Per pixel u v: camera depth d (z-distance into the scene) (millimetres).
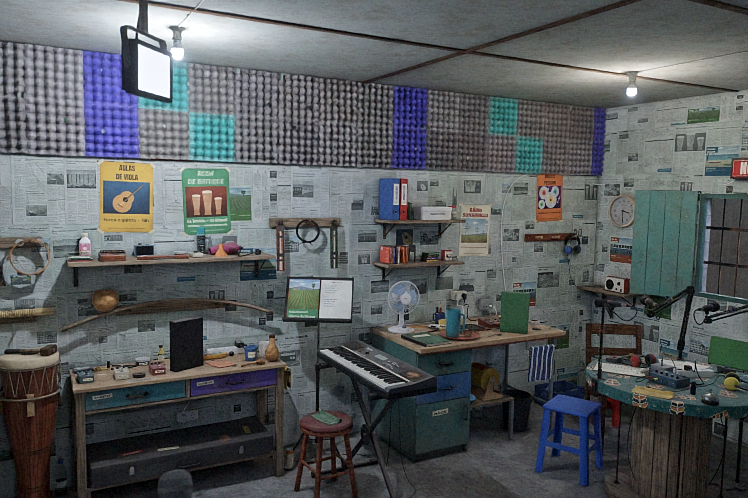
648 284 5059
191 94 3886
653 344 5261
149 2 2614
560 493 3845
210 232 4059
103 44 3441
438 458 4308
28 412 3348
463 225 5027
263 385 3878
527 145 5234
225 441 3832
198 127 3932
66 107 3593
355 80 4408
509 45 3277
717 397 3266
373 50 3450
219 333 4152
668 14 2673
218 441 3831
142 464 3568
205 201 4024
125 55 1497
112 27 3066
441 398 4263
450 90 4770
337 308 4203
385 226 4678
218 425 4087
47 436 3470
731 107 4620
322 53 3551
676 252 4947
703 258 4889
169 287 3969
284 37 3193
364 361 3760
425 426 4220
